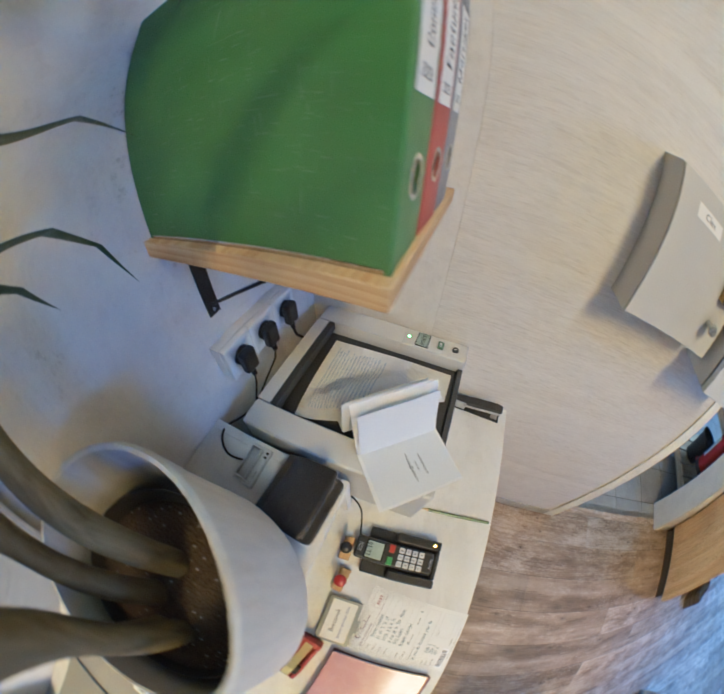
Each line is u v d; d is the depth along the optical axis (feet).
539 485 3.244
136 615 0.388
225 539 0.461
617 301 1.305
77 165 0.337
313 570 1.486
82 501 0.507
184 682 0.232
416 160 0.471
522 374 2.045
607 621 2.121
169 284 0.959
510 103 0.855
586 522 3.687
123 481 0.665
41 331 0.437
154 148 0.484
